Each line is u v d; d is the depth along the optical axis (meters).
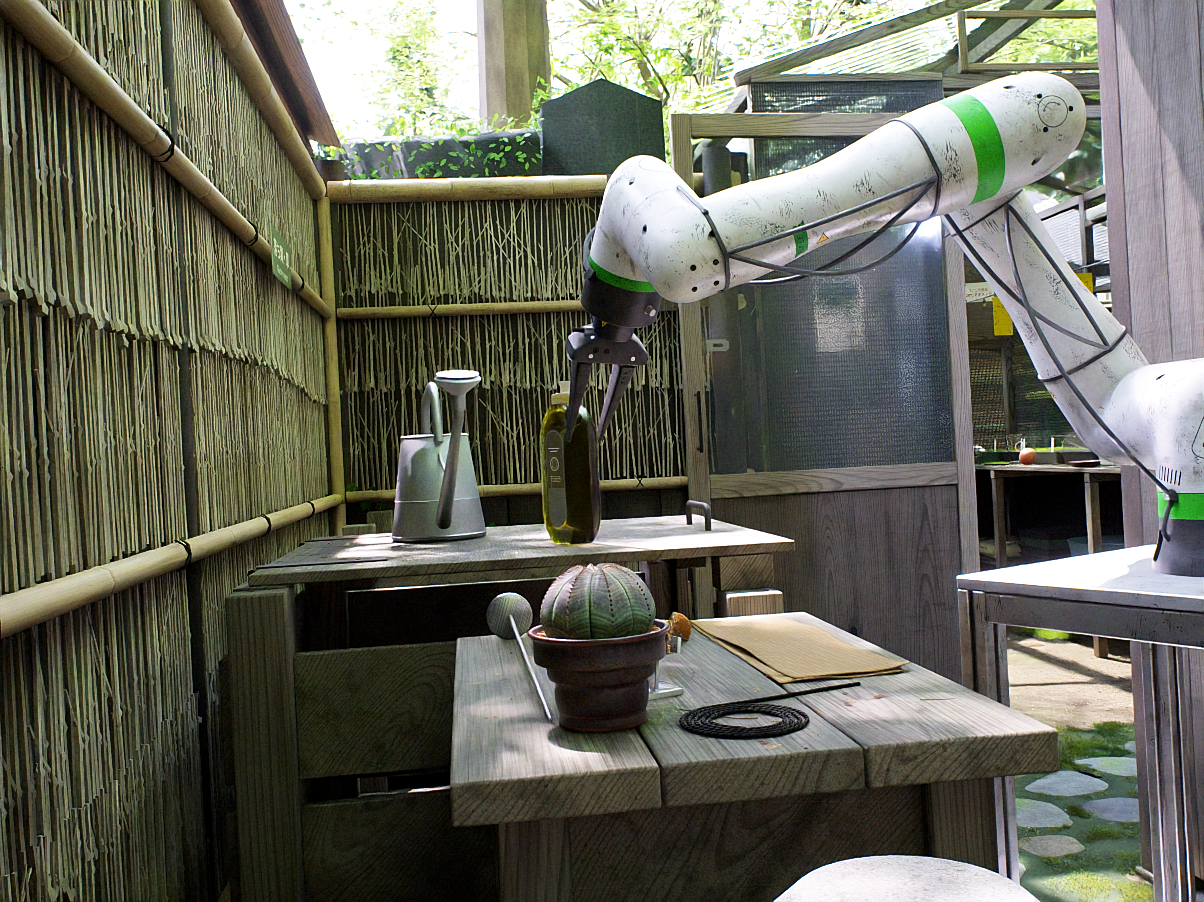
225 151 1.997
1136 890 2.296
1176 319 2.182
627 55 7.188
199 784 1.576
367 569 1.362
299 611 1.862
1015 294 1.359
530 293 3.391
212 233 1.852
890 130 1.245
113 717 1.240
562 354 3.414
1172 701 1.571
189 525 1.606
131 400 1.379
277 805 1.307
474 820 0.721
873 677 0.964
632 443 3.429
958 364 3.455
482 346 3.384
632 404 3.439
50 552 1.074
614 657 0.811
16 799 0.974
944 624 3.447
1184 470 1.291
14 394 1.012
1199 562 1.273
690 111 6.919
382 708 1.348
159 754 1.394
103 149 1.286
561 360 3.413
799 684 0.952
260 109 2.412
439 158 3.502
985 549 5.735
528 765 0.752
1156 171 2.221
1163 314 2.222
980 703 0.854
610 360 1.437
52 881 1.030
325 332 3.278
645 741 0.809
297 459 2.690
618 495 3.414
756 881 0.796
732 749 0.764
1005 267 1.454
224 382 1.913
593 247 1.361
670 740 0.795
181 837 1.468
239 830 1.301
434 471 1.719
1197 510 1.281
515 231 3.394
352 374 3.324
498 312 3.354
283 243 2.375
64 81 1.168
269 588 1.347
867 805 0.807
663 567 2.004
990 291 6.362
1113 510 5.461
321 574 1.356
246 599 1.305
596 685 0.821
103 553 1.224
